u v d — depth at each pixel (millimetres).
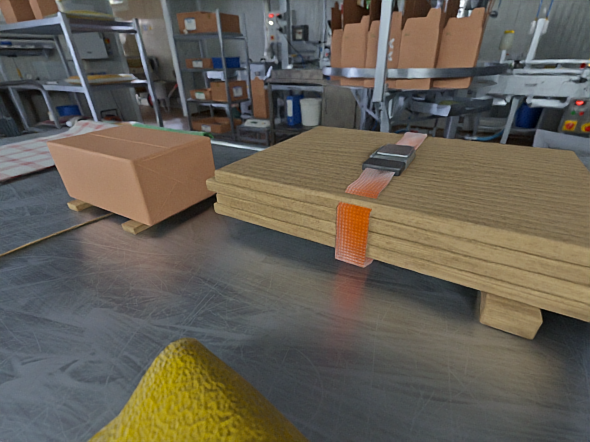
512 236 173
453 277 202
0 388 164
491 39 3782
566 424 143
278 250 275
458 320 200
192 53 5779
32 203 375
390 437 140
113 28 2131
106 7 4367
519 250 174
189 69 3713
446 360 174
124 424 124
